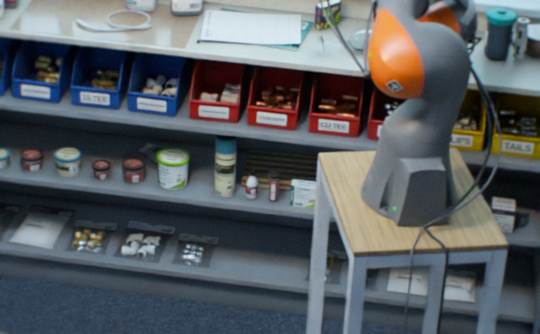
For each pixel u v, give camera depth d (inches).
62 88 163.20
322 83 165.76
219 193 164.71
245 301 171.55
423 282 169.61
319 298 144.72
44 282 174.57
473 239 124.82
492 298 127.25
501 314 165.27
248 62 153.87
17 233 174.26
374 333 168.44
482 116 158.92
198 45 155.92
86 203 182.61
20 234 173.75
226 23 160.79
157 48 154.83
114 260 171.28
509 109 163.60
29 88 162.30
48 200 182.82
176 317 169.42
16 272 175.00
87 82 167.46
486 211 129.16
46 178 166.91
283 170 170.89
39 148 173.19
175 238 176.25
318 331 146.87
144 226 178.13
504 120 163.85
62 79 162.75
